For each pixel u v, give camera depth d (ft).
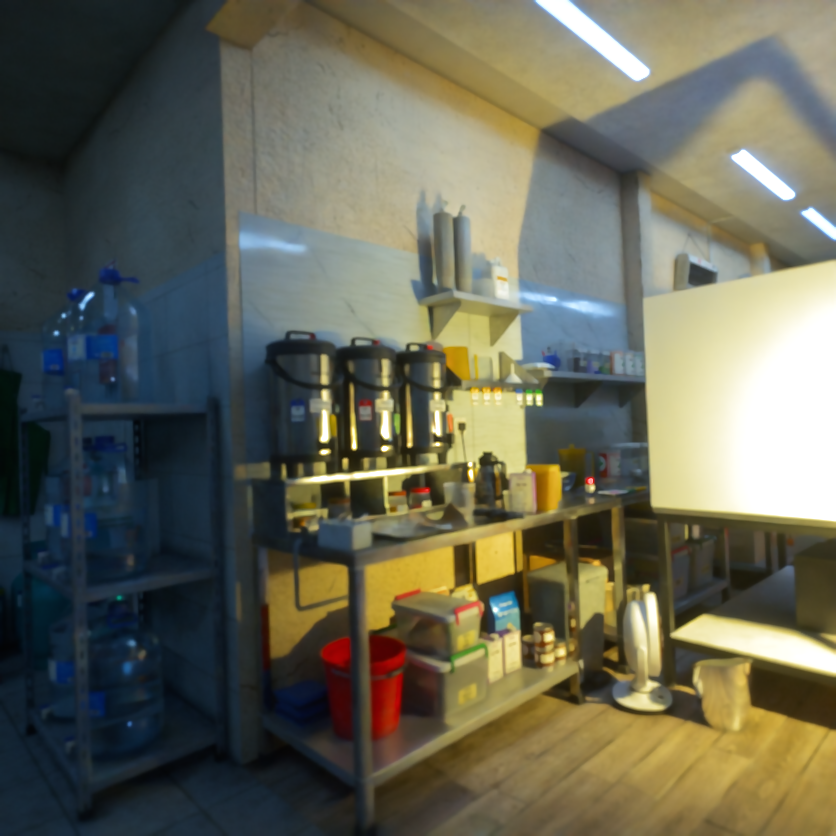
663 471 8.313
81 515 5.977
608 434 12.702
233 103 7.008
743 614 9.049
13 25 8.011
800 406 7.080
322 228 7.816
